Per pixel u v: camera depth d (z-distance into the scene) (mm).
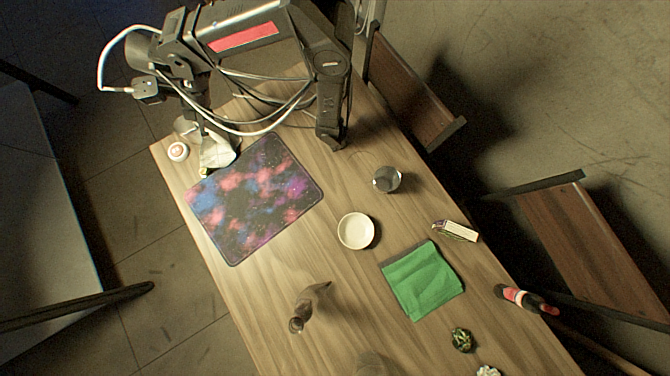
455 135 1064
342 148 674
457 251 611
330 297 596
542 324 572
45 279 1094
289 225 635
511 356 560
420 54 982
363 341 574
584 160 645
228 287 607
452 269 602
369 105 702
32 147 1231
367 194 647
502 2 614
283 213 640
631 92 495
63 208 1161
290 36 294
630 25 448
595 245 521
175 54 344
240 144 686
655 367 809
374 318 584
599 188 651
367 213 637
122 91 424
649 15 424
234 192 656
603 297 552
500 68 712
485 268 601
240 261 617
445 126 576
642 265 663
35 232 1140
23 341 1043
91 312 1073
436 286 587
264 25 284
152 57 372
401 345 570
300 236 629
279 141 683
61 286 1086
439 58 903
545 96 644
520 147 799
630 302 500
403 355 566
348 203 643
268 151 678
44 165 1209
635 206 600
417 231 624
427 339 571
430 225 626
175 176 671
